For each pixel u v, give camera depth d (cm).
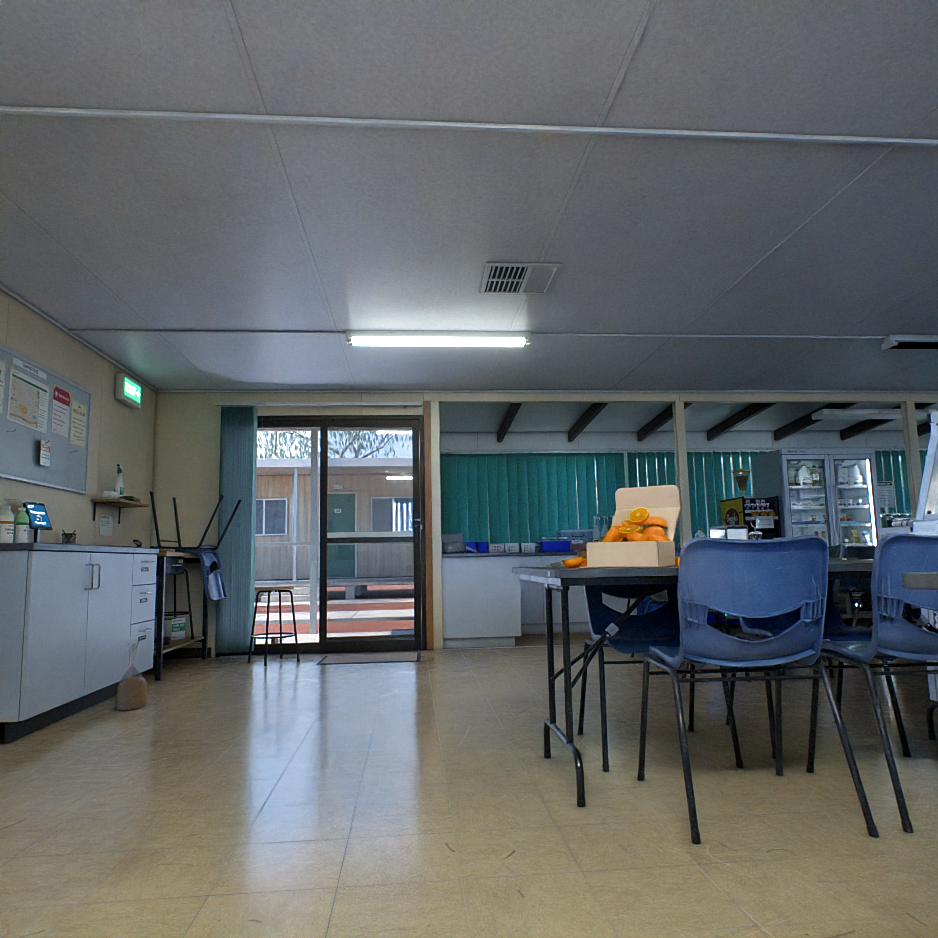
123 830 206.0
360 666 521.3
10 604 317.1
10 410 387.3
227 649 574.9
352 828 203.7
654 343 511.2
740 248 355.6
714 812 210.1
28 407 405.6
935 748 272.9
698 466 822.6
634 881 166.6
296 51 212.3
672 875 169.3
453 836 196.2
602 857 180.3
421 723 333.7
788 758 263.8
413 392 633.9
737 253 361.4
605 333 486.0
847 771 246.6
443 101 236.8
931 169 285.6
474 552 676.9
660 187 295.1
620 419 773.7
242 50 210.9
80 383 472.8
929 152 273.4
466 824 204.9
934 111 247.4
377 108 239.8
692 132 255.6
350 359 534.5
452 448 806.8
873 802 215.6
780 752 242.6
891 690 270.1
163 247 340.4
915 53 218.9
